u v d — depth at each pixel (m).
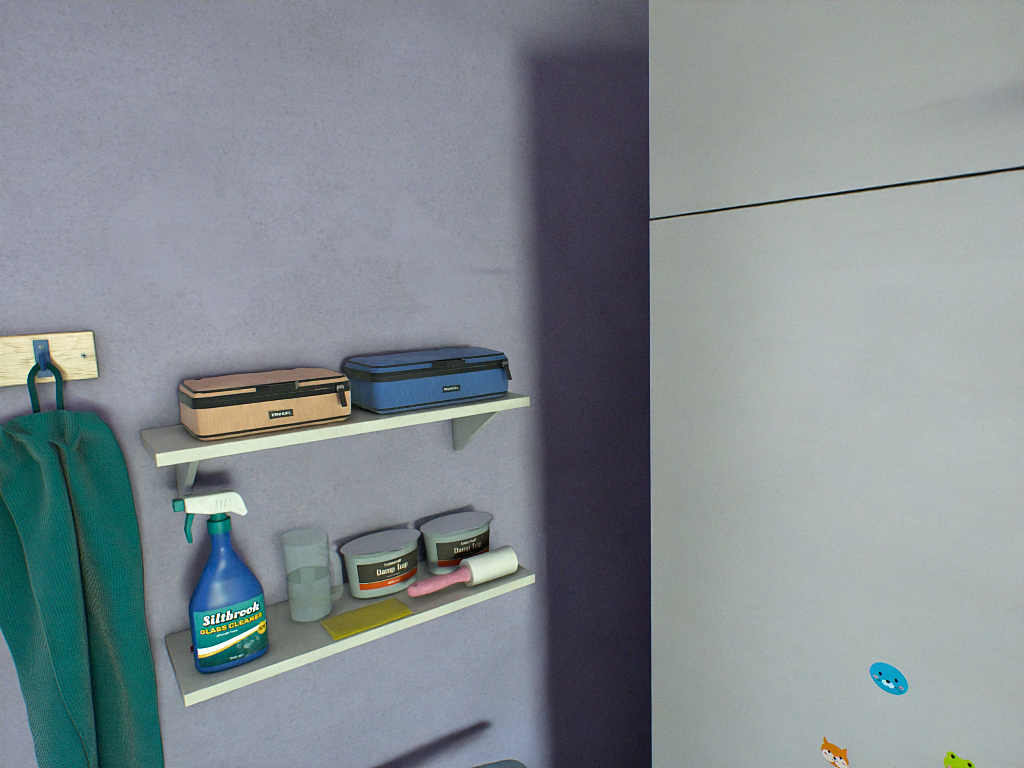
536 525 1.519
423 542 1.349
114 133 0.973
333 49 1.145
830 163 0.766
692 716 1.045
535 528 1.518
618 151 1.550
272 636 1.069
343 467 1.233
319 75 1.136
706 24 0.882
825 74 0.759
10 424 0.855
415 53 1.233
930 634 0.733
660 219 0.986
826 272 0.784
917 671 0.749
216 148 1.054
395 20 1.205
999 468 0.660
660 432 1.033
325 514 1.221
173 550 1.077
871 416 0.759
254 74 1.076
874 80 0.716
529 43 1.377
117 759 1.036
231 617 0.970
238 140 1.072
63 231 0.950
